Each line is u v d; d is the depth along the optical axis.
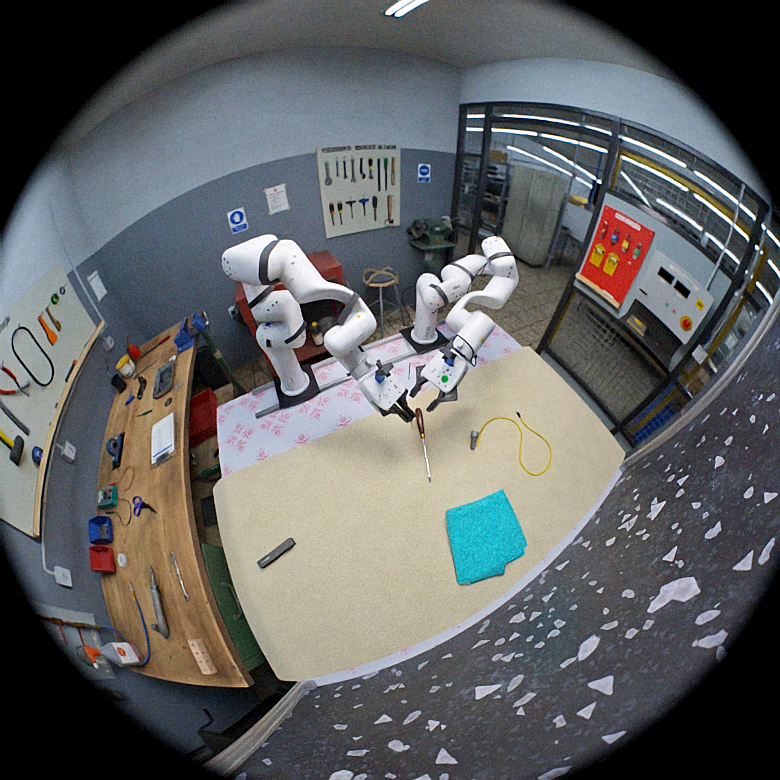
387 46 0.454
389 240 2.024
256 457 0.781
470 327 0.618
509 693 0.131
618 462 0.725
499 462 0.775
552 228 3.134
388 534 0.640
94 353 0.684
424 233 1.889
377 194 1.602
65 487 0.277
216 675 0.209
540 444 0.809
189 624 0.304
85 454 0.484
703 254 0.365
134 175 0.464
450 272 0.823
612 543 0.361
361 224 1.764
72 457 0.368
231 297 1.658
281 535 0.619
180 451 0.674
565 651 0.159
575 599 0.282
